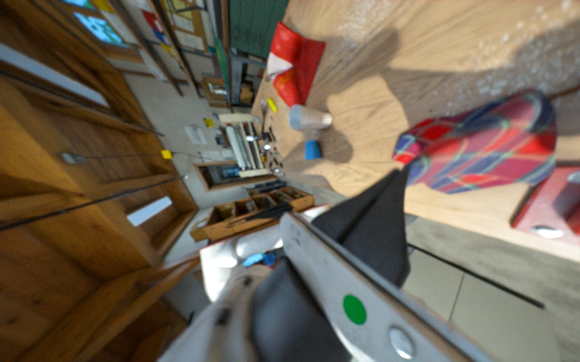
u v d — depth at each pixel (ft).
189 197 9.077
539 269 1.934
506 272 2.218
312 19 1.100
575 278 1.723
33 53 4.004
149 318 3.989
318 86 1.284
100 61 5.509
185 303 4.636
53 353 2.227
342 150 1.284
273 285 0.194
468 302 2.075
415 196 0.862
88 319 2.703
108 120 5.042
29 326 2.398
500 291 2.177
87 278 3.361
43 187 2.767
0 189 2.526
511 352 1.558
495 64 0.489
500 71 0.485
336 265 0.185
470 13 0.499
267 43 3.975
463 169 0.483
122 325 2.671
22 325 2.339
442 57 0.588
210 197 10.031
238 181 12.023
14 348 2.205
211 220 5.895
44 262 2.812
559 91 0.414
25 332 2.343
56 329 2.582
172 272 3.776
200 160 9.111
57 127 3.912
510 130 0.347
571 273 1.735
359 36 0.843
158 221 6.575
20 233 2.658
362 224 0.230
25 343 2.308
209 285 1.126
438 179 0.505
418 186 0.829
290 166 2.616
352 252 0.200
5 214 2.156
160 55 5.796
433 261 2.852
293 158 2.362
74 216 3.077
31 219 2.085
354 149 1.158
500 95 0.500
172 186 8.434
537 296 2.026
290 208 6.525
